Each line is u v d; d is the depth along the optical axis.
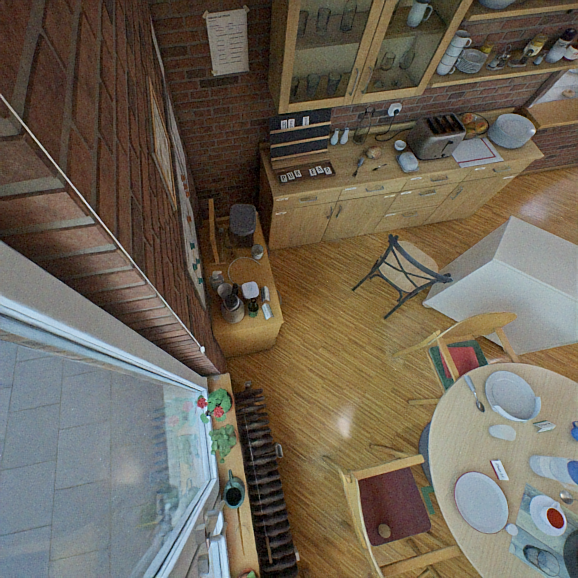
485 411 1.643
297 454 2.189
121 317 0.642
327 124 2.069
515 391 1.675
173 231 0.942
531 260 1.817
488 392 1.662
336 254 2.881
